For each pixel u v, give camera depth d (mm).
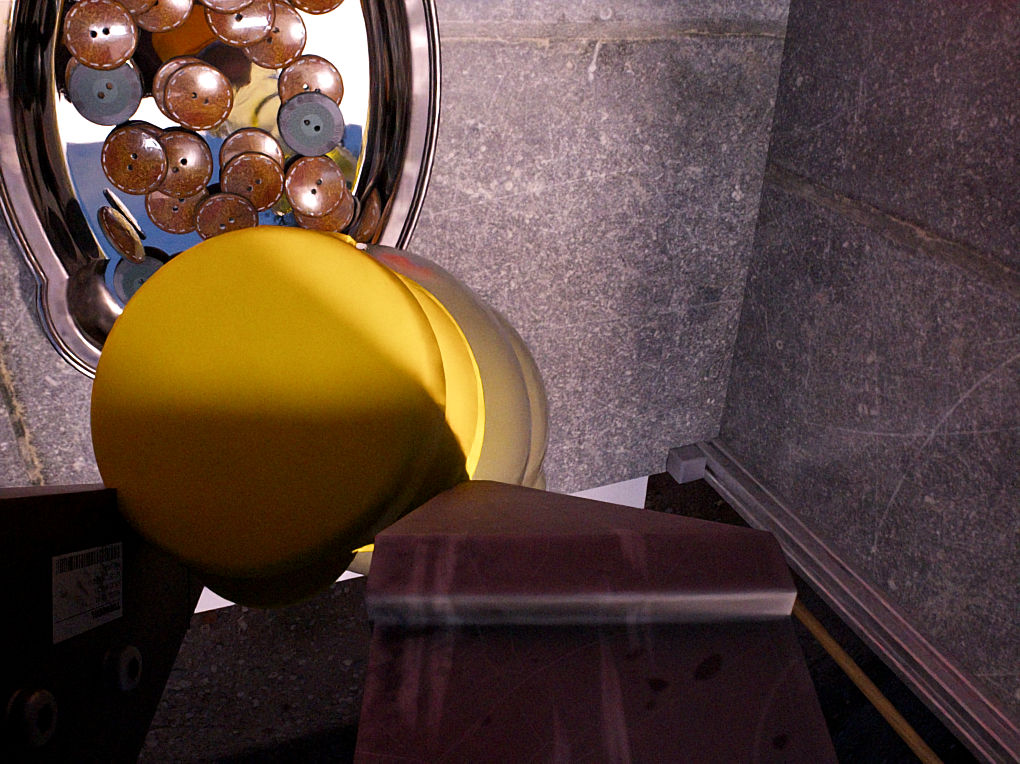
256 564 97
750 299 477
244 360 102
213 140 327
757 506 472
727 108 415
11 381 343
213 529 98
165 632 114
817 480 446
